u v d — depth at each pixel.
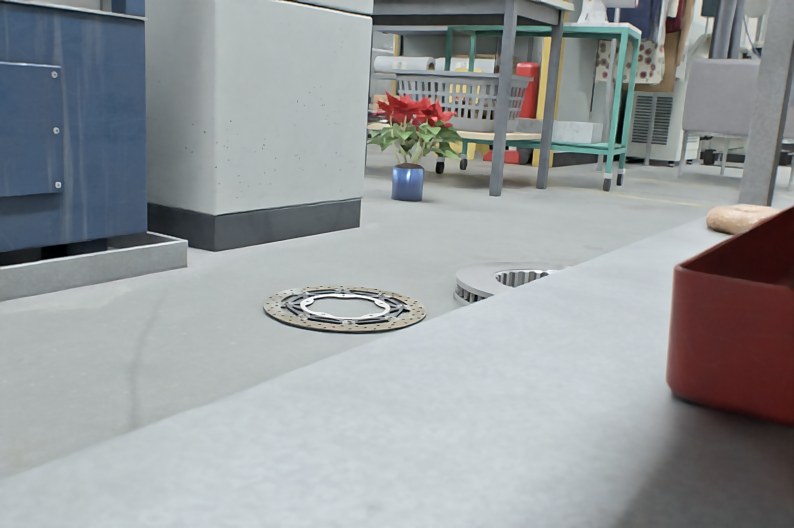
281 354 1.201
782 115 1.084
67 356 1.137
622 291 0.543
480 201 3.140
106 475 0.250
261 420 0.298
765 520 0.247
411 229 2.388
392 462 0.271
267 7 1.896
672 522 0.242
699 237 0.799
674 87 5.581
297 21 1.990
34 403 0.969
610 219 2.858
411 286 1.677
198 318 1.358
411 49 6.824
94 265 1.530
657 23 4.701
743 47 7.821
